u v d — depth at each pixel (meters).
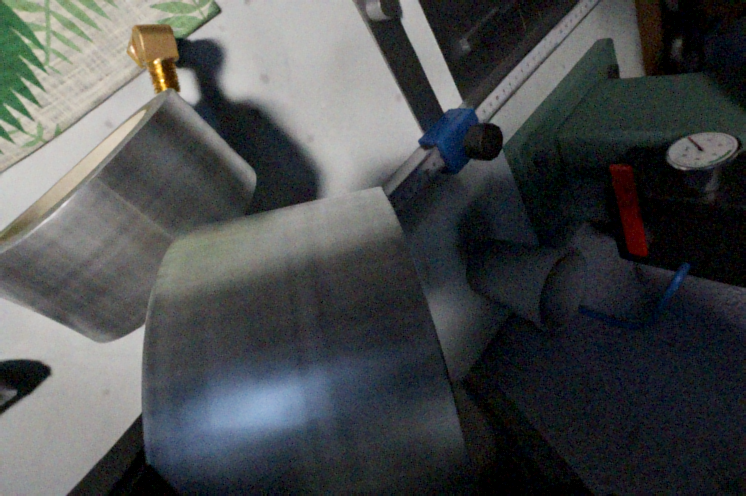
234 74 0.254
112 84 0.217
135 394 0.259
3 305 0.212
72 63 0.206
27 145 0.203
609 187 0.347
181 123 0.163
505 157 0.418
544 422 0.399
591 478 0.348
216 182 0.169
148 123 0.149
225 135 0.258
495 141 0.322
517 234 0.463
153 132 0.150
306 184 0.297
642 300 0.435
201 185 0.162
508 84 0.372
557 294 0.409
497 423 0.078
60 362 0.231
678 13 0.501
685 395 0.356
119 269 0.147
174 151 0.156
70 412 0.240
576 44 0.453
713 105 0.338
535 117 0.420
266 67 0.264
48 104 0.204
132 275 0.150
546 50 0.393
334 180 0.311
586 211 0.472
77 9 0.204
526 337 0.473
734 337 0.369
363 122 0.315
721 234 0.301
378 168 0.332
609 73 0.464
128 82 0.222
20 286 0.144
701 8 0.556
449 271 0.410
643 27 0.521
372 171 0.329
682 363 0.374
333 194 0.313
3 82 0.196
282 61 0.269
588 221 0.546
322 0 0.276
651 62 0.545
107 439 0.255
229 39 0.248
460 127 0.333
